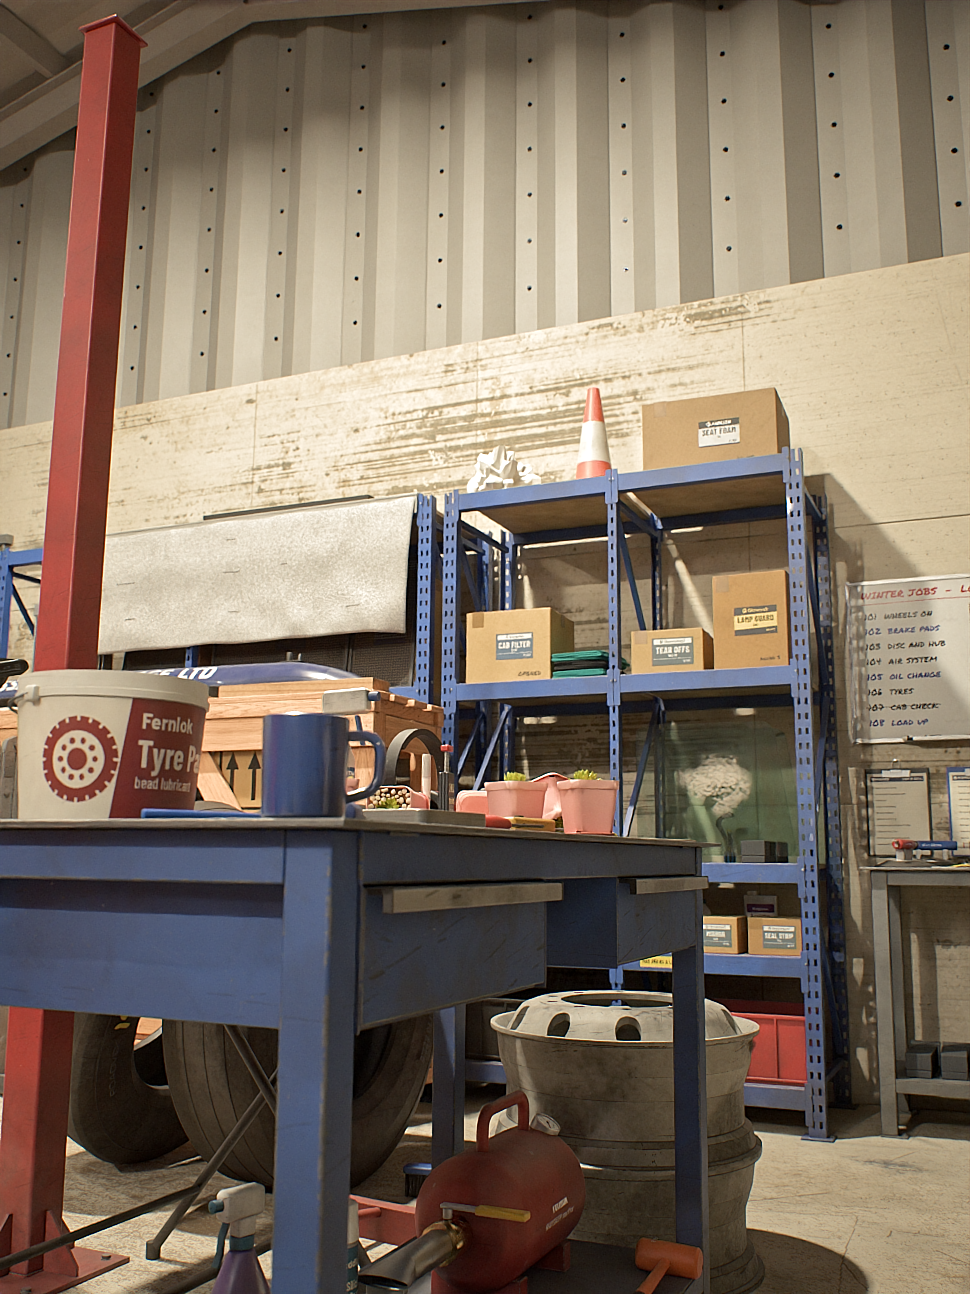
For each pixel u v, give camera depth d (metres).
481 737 5.102
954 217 4.810
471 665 4.561
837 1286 2.440
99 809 1.263
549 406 5.289
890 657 4.501
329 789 1.083
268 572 4.942
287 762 1.077
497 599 5.241
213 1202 1.543
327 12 6.126
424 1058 3.491
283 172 6.316
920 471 4.580
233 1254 1.556
